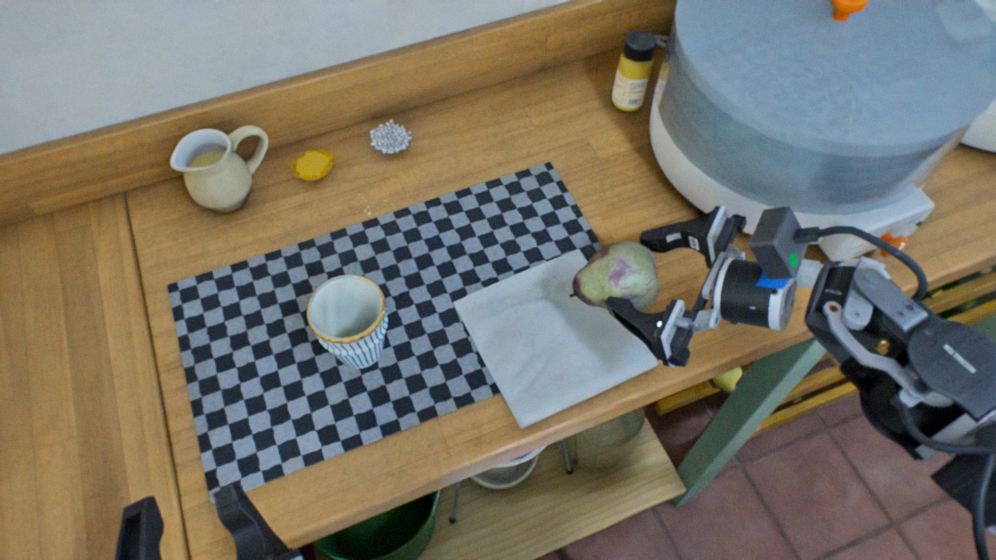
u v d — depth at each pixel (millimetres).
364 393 726
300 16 797
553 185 872
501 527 1409
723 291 614
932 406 531
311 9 796
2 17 679
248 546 562
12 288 800
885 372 561
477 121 935
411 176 885
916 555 1500
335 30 829
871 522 1534
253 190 874
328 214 854
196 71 802
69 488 680
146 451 699
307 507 669
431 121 935
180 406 723
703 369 744
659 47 1010
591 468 1471
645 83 901
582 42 972
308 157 885
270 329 767
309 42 828
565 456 1383
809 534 1521
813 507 1551
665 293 792
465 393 726
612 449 1492
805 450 1618
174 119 818
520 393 721
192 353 752
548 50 959
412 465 689
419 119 937
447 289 792
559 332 758
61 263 817
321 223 846
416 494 696
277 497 674
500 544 1392
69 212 857
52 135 797
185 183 818
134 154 835
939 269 807
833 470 1594
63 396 730
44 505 672
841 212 758
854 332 566
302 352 751
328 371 739
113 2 707
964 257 815
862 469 1595
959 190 868
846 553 1500
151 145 834
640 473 1465
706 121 820
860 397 586
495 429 708
